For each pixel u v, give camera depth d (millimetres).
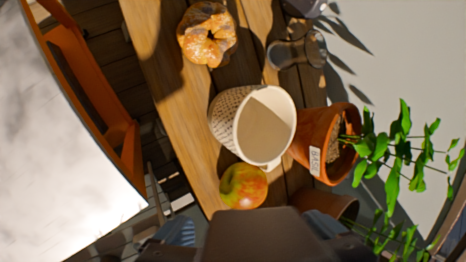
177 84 238
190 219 119
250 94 182
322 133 217
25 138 167
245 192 225
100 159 214
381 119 308
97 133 240
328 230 79
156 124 949
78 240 205
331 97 413
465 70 136
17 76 155
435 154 212
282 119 235
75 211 203
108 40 788
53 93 179
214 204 288
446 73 167
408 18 194
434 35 166
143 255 59
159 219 494
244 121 282
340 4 294
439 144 202
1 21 132
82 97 535
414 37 198
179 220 109
